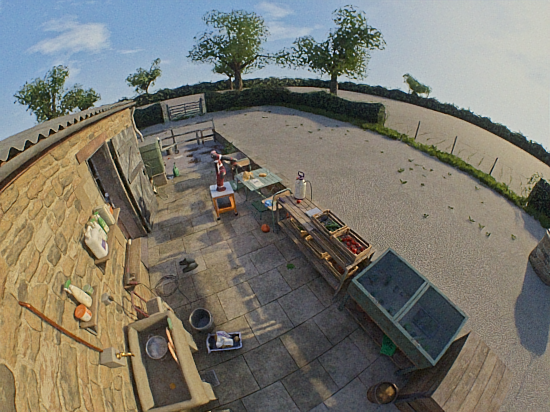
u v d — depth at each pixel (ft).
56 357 1.450
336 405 4.455
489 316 5.586
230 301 8.144
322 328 7.047
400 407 3.719
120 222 10.288
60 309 2.193
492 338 4.609
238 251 10.592
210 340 6.465
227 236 11.533
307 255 9.082
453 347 3.935
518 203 13.255
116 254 6.139
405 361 4.941
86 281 3.604
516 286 6.209
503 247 9.056
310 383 5.250
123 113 11.550
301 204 9.736
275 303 8.093
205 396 3.629
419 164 21.186
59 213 3.177
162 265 9.608
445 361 3.630
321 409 4.399
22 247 1.675
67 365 1.575
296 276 9.245
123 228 10.595
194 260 9.858
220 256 10.285
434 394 2.573
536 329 3.391
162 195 15.478
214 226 12.258
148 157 14.761
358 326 6.948
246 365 5.865
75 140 4.426
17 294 1.234
